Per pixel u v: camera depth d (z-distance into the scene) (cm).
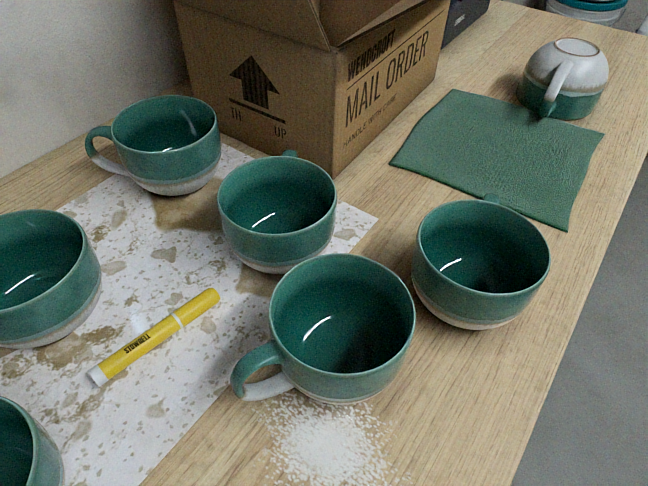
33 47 53.8
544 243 40.5
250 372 33.2
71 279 37.1
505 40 84.1
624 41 84.5
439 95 71.4
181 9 53.4
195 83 60.2
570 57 63.2
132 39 63.5
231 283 46.5
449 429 37.5
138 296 45.3
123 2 60.2
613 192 57.1
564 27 88.1
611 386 137.0
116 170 54.9
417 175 58.6
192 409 38.0
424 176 58.5
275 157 47.3
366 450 36.3
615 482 119.8
